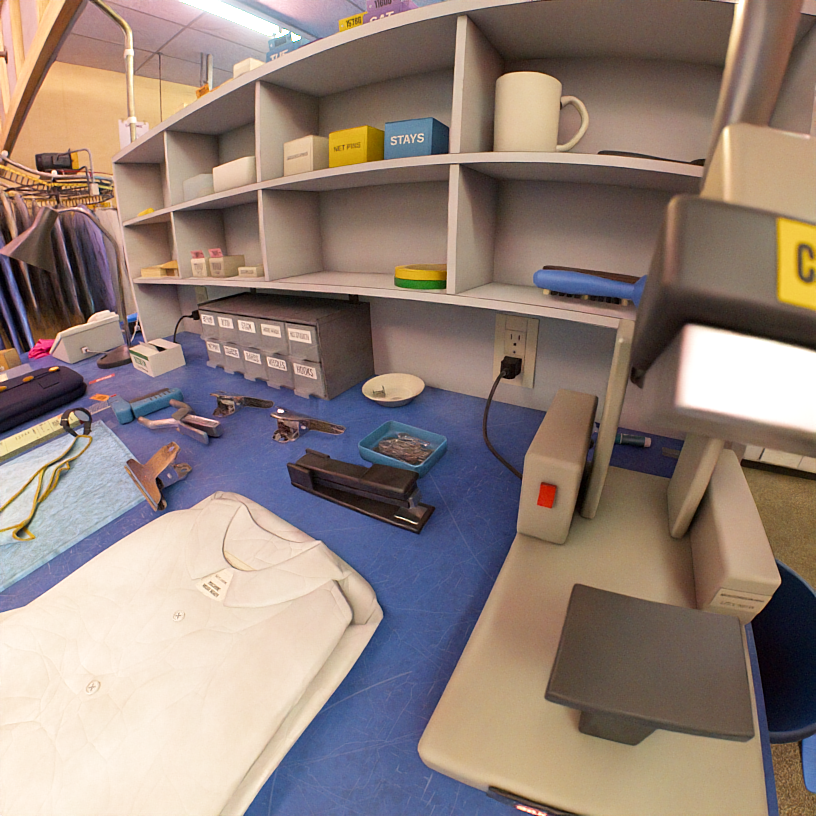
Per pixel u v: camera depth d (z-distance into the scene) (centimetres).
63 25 46.6
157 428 43.4
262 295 72.6
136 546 23.4
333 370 57.3
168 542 25.4
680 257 5.5
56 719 10.2
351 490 35.3
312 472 36.4
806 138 5.8
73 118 159.2
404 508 35.8
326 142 45.4
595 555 27.2
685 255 5.5
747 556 20.1
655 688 11.3
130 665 15.1
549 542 28.5
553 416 30.9
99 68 160.3
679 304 5.6
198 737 12.8
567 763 13.5
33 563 19.5
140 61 173.1
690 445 29.3
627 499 33.6
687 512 27.2
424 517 35.1
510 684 17.7
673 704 10.6
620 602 15.3
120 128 197.3
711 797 11.1
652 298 6.6
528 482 26.5
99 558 20.9
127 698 13.2
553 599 23.4
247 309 59.9
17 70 62.7
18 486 25.1
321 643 20.2
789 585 76.3
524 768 13.3
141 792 9.0
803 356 5.2
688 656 12.5
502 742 14.5
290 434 47.5
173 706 14.0
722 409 5.6
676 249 5.6
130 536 24.2
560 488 25.7
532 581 24.8
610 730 13.7
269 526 31.4
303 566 26.7
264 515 32.6
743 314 5.2
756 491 166.9
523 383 58.0
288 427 49.1
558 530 27.4
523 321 54.0
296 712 16.2
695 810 10.7
